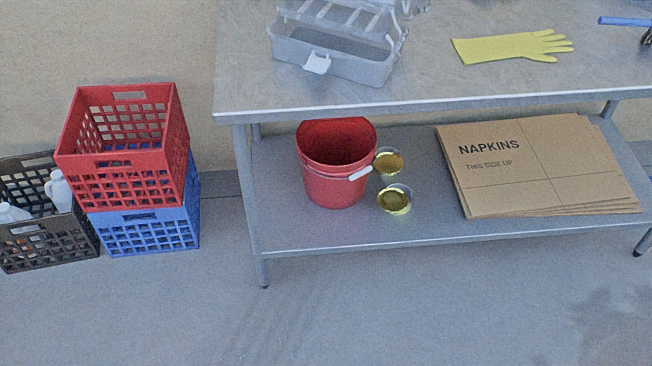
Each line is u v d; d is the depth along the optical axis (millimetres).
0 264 1957
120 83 1948
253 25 1498
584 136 2092
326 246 1802
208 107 2074
